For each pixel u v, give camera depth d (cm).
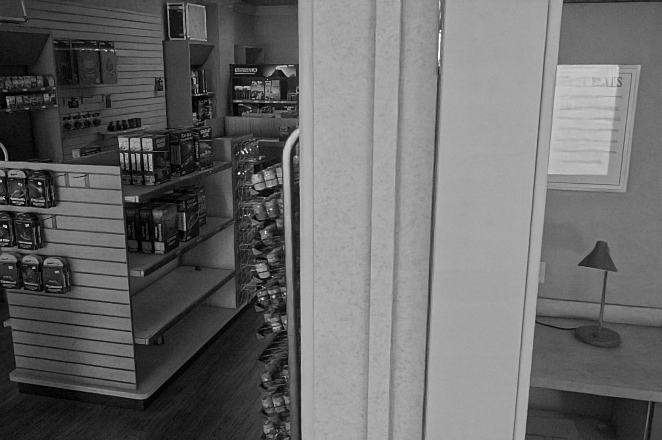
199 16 789.5
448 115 69.9
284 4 1001.7
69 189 326.4
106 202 322.7
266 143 576.6
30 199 324.2
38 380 355.6
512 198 71.0
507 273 73.1
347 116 77.2
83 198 325.5
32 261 333.9
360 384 85.1
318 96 77.5
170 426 333.1
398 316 81.5
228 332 449.8
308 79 78.0
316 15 75.3
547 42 66.9
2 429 329.9
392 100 74.2
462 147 70.5
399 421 84.9
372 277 79.9
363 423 86.4
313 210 81.1
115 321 338.2
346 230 80.6
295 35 1038.7
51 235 335.7
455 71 68.7
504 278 73.3
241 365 400.7
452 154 70.9
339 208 80.2
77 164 323.1
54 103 534.9
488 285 73.8
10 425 333.5
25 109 498.9
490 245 72.7
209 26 868.2
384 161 76.1
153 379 356.6
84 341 346.4
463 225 72.6
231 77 881.3
